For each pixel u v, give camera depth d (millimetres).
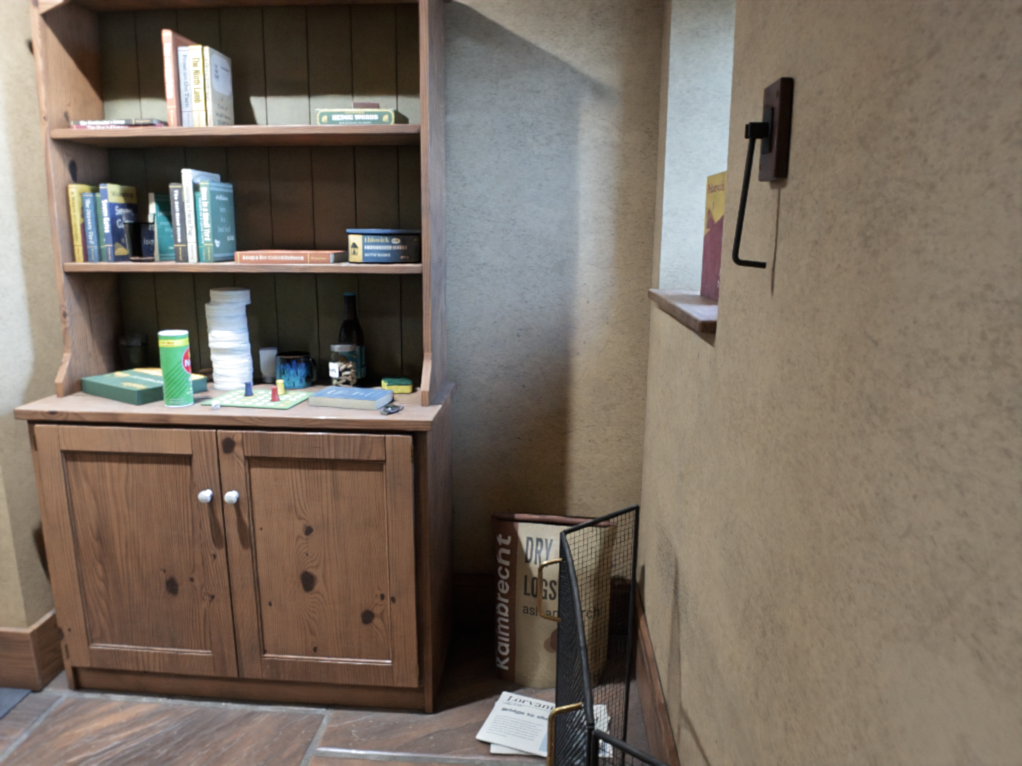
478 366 2029
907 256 539
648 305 1967
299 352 1968
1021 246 403
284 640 1759
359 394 1739
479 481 2101
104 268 1755
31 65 1777
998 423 422
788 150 823
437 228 1793
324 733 1714
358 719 1767
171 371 1669
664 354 1714
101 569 1747
